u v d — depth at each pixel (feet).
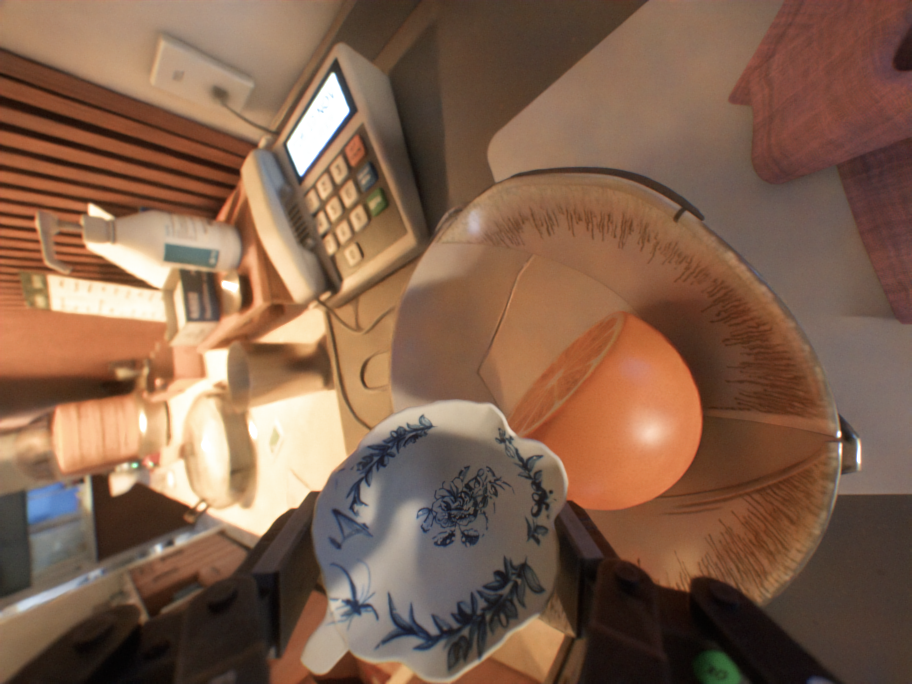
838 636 0.495
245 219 1.489
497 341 0.818
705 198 0.565
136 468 6.251
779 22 0.495
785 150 0.433
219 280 1.775
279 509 2.167
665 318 0.552
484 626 0.287
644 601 0.218
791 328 0.354
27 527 12.543
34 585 12.493
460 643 0.282
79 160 1.308
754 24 0.515
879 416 0.456
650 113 0.610
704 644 0.210
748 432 0.464
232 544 11.196
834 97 0.379
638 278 0.560
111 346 3.906
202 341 2.045
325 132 1.003
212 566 9.542
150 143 1.338
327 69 0.937
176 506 15.905
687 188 0.580
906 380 0.439
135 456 4.935
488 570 0.329
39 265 1.961
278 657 0.245
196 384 3.391
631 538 0.562
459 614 0.301
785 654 0.185
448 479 0.405
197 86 1.082
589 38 0.677
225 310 1.602
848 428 0.341
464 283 0.767
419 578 0.332
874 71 0.347
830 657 0.501
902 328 0.439
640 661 0.165
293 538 0.276
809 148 0.414
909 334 0.436
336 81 0.925
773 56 0.501
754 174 0.524
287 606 0.254
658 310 0.558
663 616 0.225
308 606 6.925
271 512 2.259
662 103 0.597
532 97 0.762
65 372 4.716
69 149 1.252
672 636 0.215
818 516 0.348
